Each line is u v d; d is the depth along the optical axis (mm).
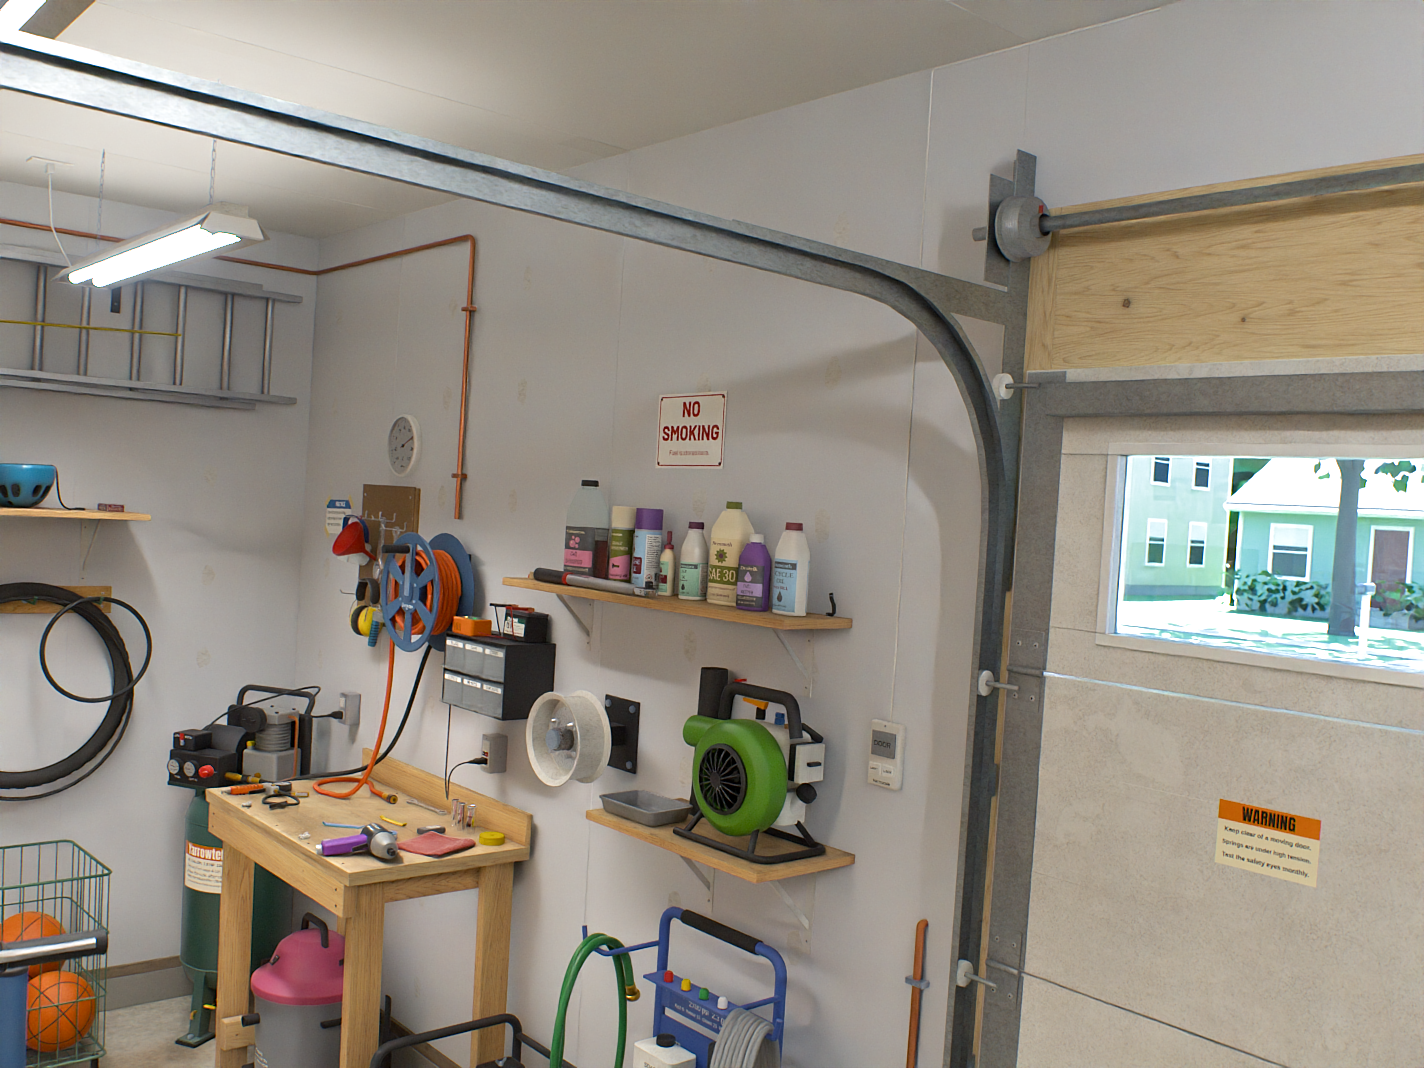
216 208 2751
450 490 3900
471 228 3855
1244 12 2038
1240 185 2037
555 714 3151
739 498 2917
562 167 3471
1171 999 2029
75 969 4128
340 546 4154
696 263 3055
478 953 3472
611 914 3233
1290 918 1889
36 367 4036
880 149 2624
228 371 4446
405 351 4147
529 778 3530
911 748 2518
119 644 4203
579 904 3336
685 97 2811
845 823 2643
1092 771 2152
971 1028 2317
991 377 2398
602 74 2690
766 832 2737
